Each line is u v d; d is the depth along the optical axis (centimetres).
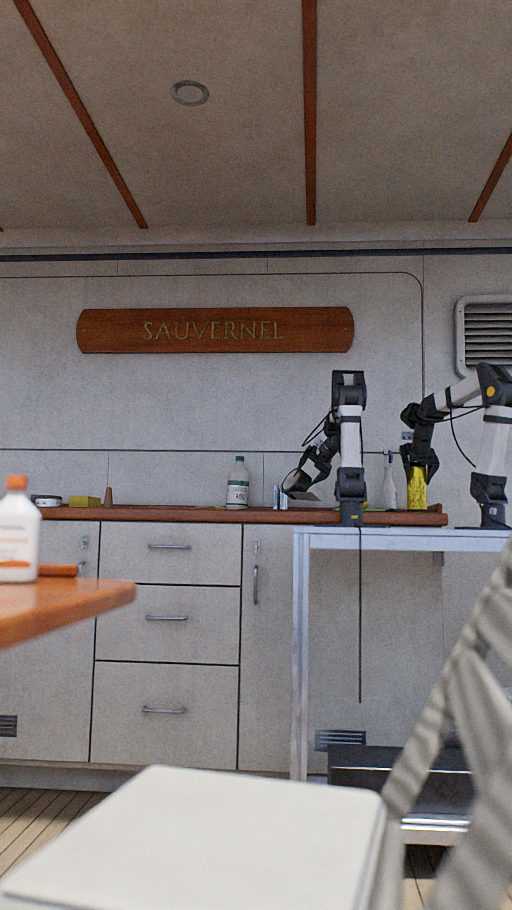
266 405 269.1
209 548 208.9
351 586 203.9
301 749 160.3
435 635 200.1
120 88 192.3
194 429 270.4
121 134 214.5
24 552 98.2
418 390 264.7
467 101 195.0
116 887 57.8
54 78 188.7
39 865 61.4
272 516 207.2
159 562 209.7
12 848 171.9
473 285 268.5
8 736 206.9
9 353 280.9
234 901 56.0
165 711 200.2
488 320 265.8
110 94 195.0
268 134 212.9
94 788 210.7
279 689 202.0
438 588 201.7
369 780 164.2
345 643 202.0
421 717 87.0
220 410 270.4
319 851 65.2
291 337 269.9
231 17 165.2
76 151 224.5
